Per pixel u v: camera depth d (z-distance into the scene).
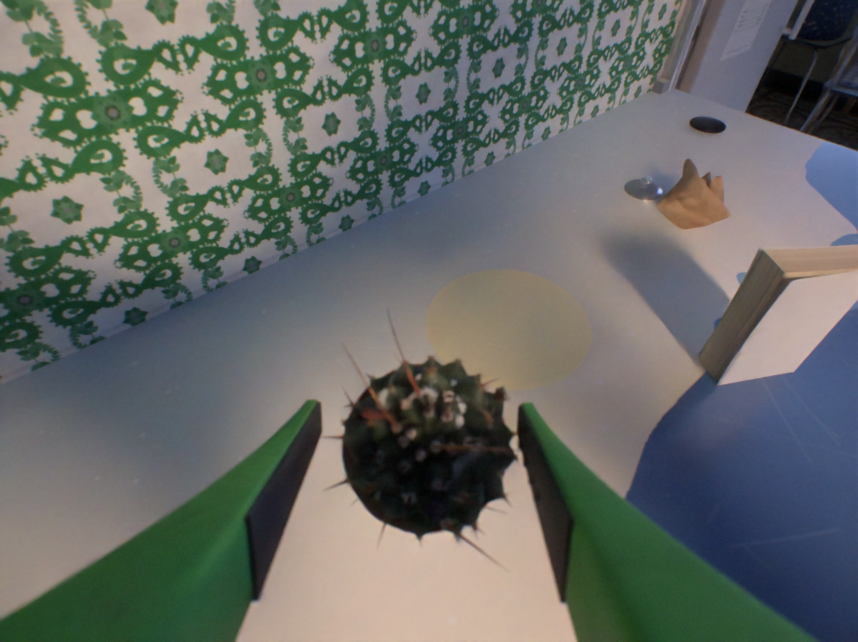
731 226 0.855
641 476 0.538
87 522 0.495
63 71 0.480
